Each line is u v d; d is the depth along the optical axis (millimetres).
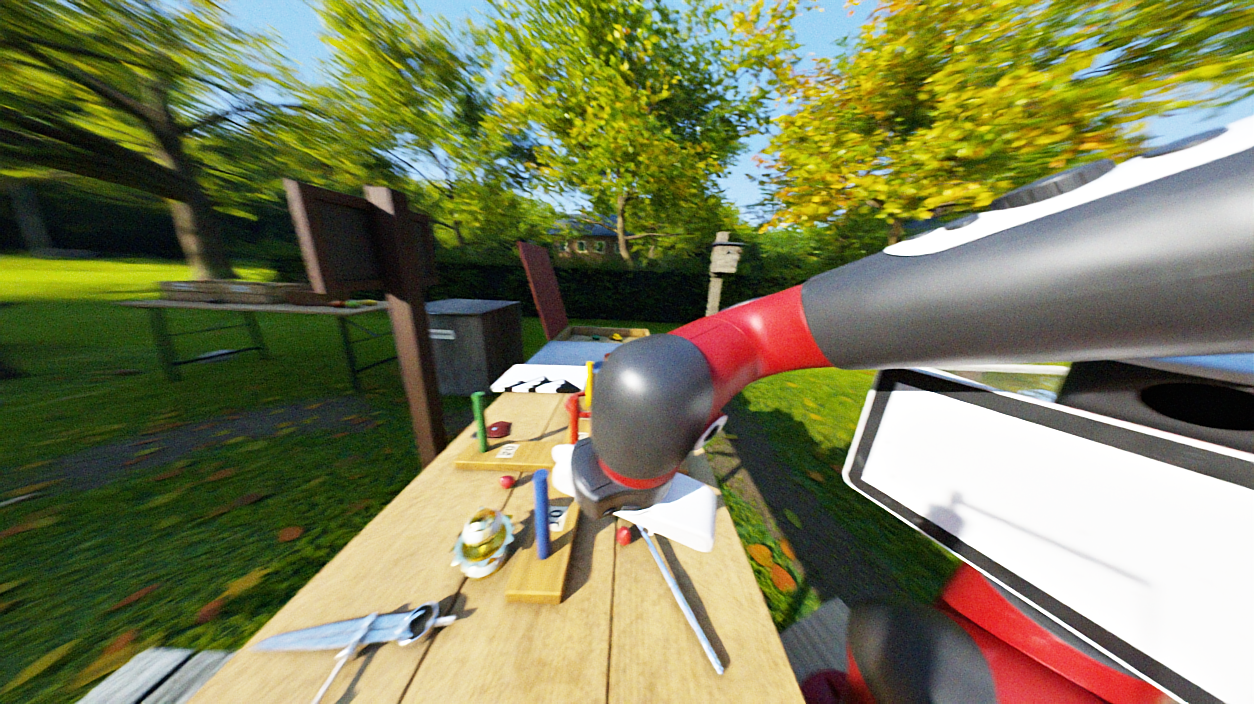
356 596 312
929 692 169
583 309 5360
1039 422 176
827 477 1425
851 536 1104
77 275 8874
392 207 779
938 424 219
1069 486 168
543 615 302
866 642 212
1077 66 5391
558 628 292
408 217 836
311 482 1235
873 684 201
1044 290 106
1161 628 146
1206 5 5583
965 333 128
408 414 1836
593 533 398
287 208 31250
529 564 336
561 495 439
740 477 1396
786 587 899
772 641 289
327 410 1839
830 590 909
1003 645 183
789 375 2869
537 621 297
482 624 292
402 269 825
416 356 904
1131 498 151
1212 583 134
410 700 240
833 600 470
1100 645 162
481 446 525
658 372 157
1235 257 79
